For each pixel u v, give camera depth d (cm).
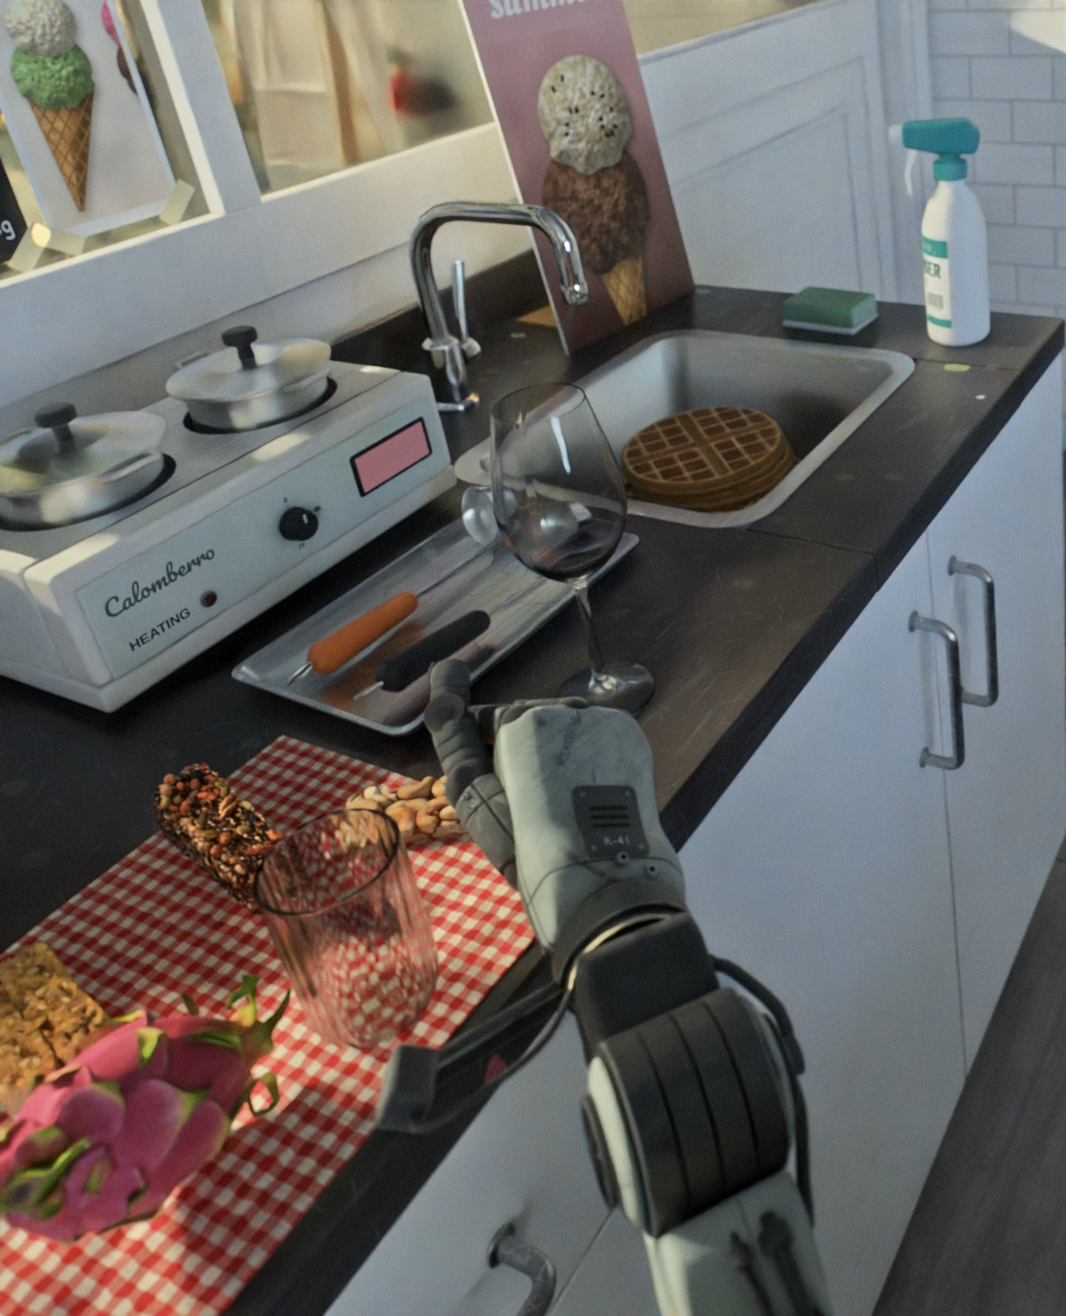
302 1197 51.0
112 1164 46.1
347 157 344.6
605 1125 43.9
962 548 115.6
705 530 100.0
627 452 125.4
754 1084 44.9
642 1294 75.2
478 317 147.8
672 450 124.9
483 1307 60.5
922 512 103.5
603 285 143.0
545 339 144.4
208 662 87.7
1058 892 174.8
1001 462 123.9
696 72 198.5
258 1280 48.1
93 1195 45.4
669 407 144.1
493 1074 58.5
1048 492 142.1
